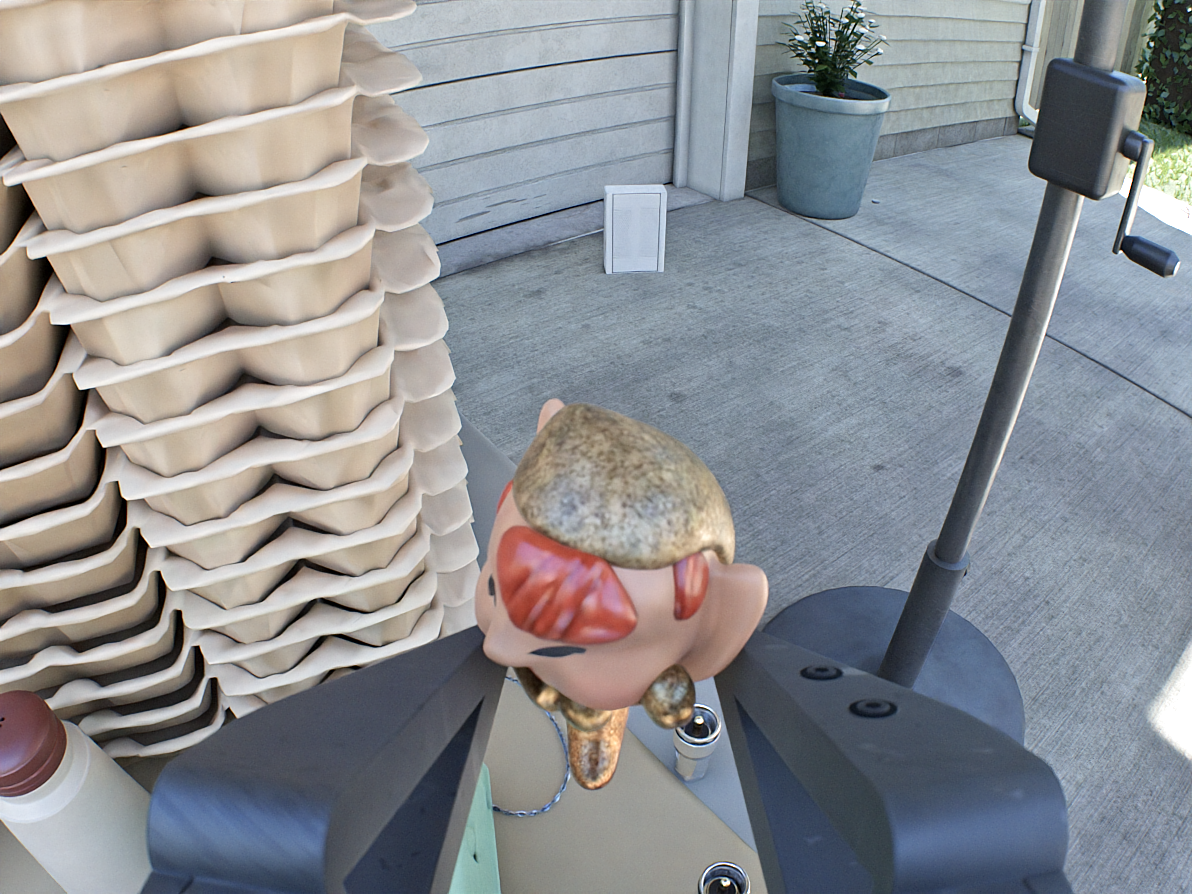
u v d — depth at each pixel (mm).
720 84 2671
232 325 249
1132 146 583
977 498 894
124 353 212
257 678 311
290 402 239
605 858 310
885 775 72
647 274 2407
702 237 2643
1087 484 1649
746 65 2621
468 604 377
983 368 2025
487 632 110
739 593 109
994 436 838
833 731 85
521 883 301
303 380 243
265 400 238
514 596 100
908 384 1951
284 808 67
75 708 283
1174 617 1329
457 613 374
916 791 69
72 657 260
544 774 341
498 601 110
